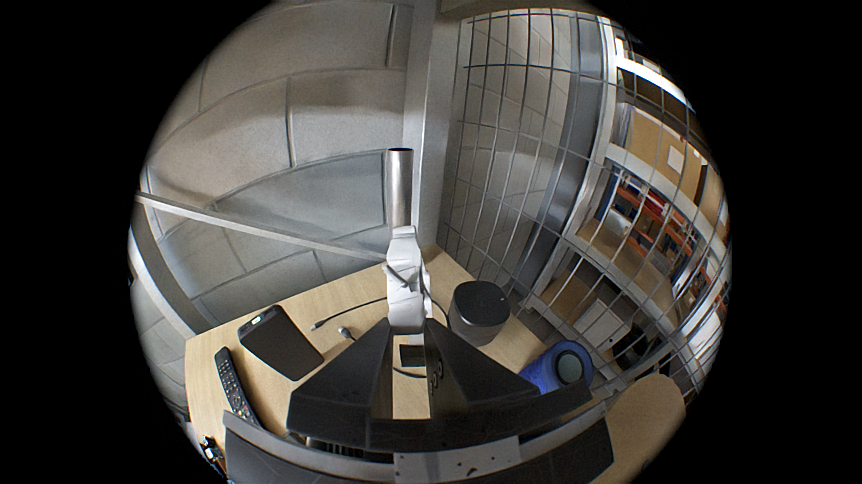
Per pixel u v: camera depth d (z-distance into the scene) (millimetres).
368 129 340
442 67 232
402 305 108
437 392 66
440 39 186
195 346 161
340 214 423
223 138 155
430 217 447
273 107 194
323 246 361
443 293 384
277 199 308
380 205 475
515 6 71
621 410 65
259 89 148
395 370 256
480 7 99
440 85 257
